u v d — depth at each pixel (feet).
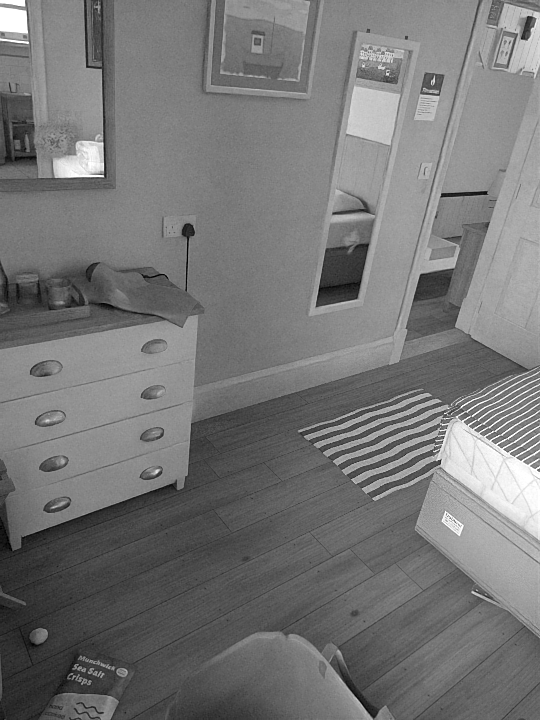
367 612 6.393
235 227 7.958
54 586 6.206
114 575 6.423
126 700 5.242
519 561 6.212
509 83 13.224
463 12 8.611
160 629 5.908
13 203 6.097
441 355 12.429
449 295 14.420
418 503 8.101
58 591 6.157
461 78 9.180
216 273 8.133
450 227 21.058
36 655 5.511
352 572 6.867
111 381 6.196
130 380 6.342
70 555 6.592
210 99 6.868
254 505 7.671
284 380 10.021
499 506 6.322
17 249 6.343
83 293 5.845
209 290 8.200
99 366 6.016
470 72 9.244
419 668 5.871
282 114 7.561
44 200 6.271
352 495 8.083
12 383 5.517
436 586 6.833
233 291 8.475
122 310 6.107
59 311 5.654
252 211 8.003
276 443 8.939
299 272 9.103
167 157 6.886
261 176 7.820
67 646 5.628
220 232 7.848
